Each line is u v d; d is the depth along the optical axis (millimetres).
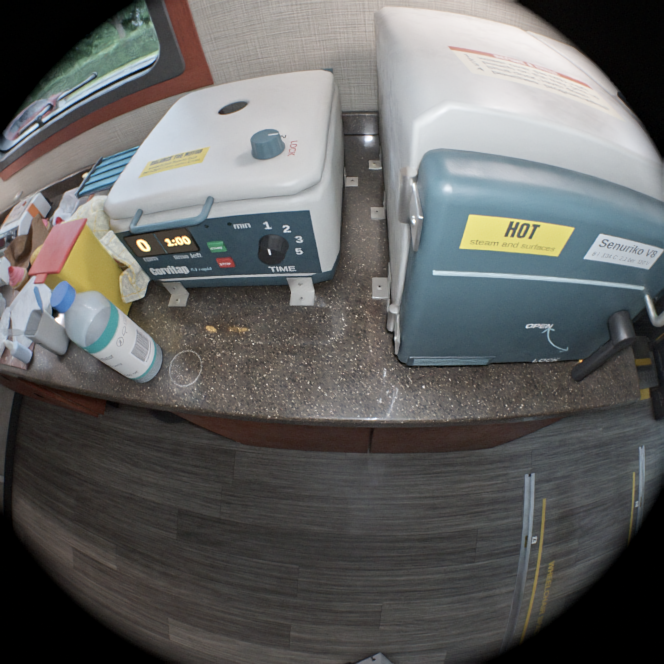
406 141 210
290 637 877
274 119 382
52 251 362
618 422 1082
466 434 713
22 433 1366
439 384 415
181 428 1333
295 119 376
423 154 193
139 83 519
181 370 462
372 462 1204
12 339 539
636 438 1017
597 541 848
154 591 977
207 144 375
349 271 505
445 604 887
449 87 166
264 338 471
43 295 554
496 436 768
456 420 393
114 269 468
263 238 389
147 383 458
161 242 403
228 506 1169
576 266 193
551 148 164
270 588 996
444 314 273
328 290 494
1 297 620
